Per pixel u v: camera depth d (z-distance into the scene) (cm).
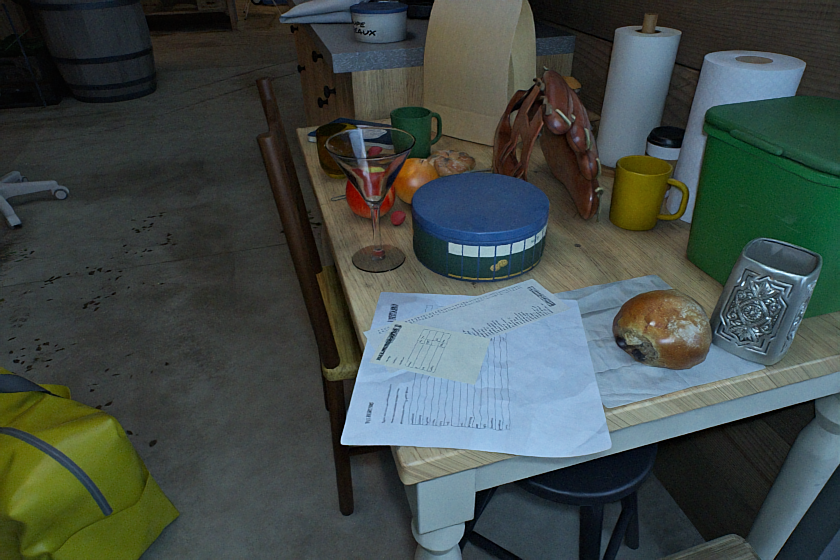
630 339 58.0
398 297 69.9
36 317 191.5
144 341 179.9
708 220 70.6
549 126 76.1
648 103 93.0
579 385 56.3
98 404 157.1
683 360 56.2
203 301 198.0
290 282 207.4
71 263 220.9
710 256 71.7
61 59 387.5
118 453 109.0
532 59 109.5
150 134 349.0
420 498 55.0
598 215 81.6
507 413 53.4
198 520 126.6
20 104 398.4
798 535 95.8
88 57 384.7
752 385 58.1
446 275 73.3
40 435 104.4
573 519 125.4
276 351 174.8
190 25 685.6
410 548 120.3
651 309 57.8
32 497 96.8
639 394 55.4
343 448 114.1
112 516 109.8
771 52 85.0
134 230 243.2
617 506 128.0
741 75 72.2
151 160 312.2
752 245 58.9
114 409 155.4
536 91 82.9
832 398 76.7
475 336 63.1
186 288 205.0
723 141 64.6
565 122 76.7
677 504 128.3
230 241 234.0
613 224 85.3
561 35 134.2
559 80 81.7
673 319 56.8
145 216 254.4
